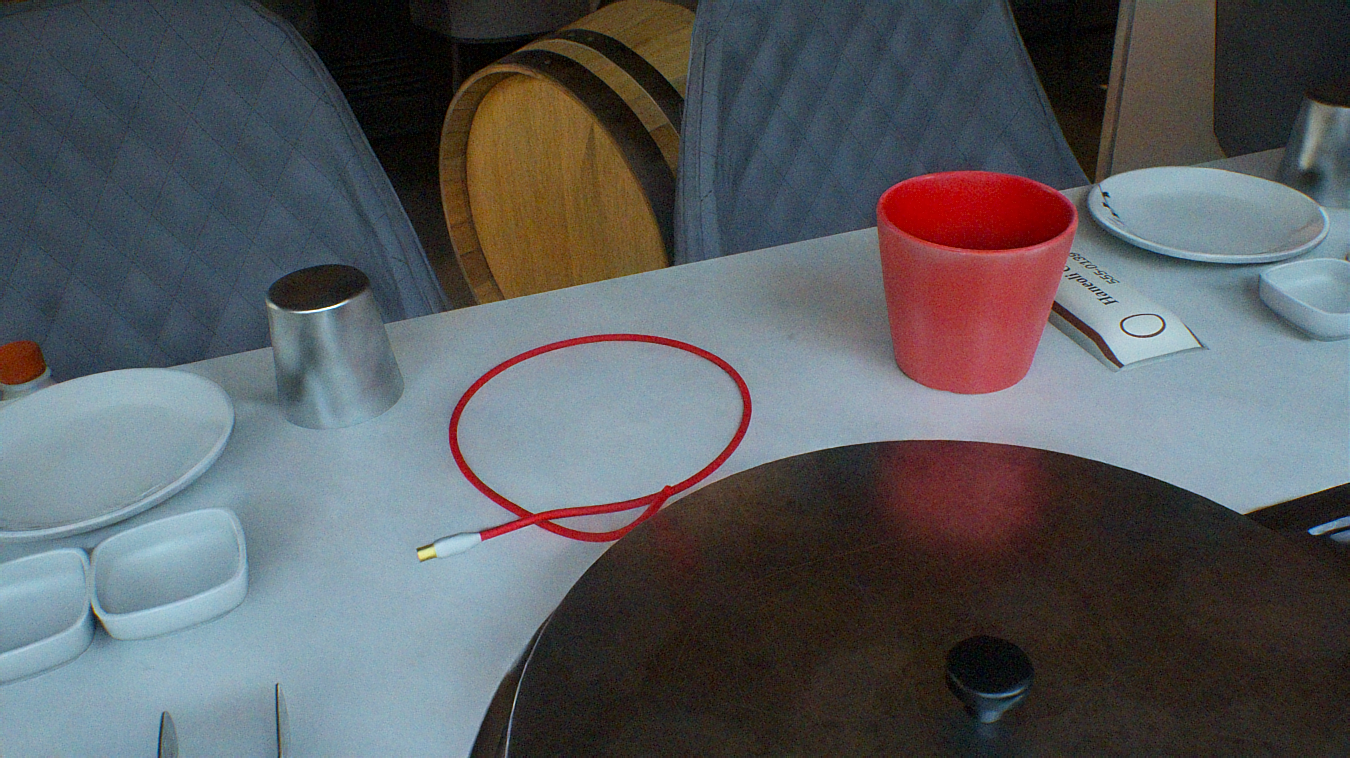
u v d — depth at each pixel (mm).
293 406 644
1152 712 396
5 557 562
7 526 560
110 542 531
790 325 718
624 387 666
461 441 628
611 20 1735
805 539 486
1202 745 383
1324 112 806
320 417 641
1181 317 701
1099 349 667
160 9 912
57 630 507
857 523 493
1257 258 724
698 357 690
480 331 732
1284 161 847
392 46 3026
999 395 639
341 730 458
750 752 392
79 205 936
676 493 576
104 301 966
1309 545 514
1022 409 626
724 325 722
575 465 603
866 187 1168
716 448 610
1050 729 392
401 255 1000
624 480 590
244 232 980
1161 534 476
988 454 531
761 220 1140
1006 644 397
